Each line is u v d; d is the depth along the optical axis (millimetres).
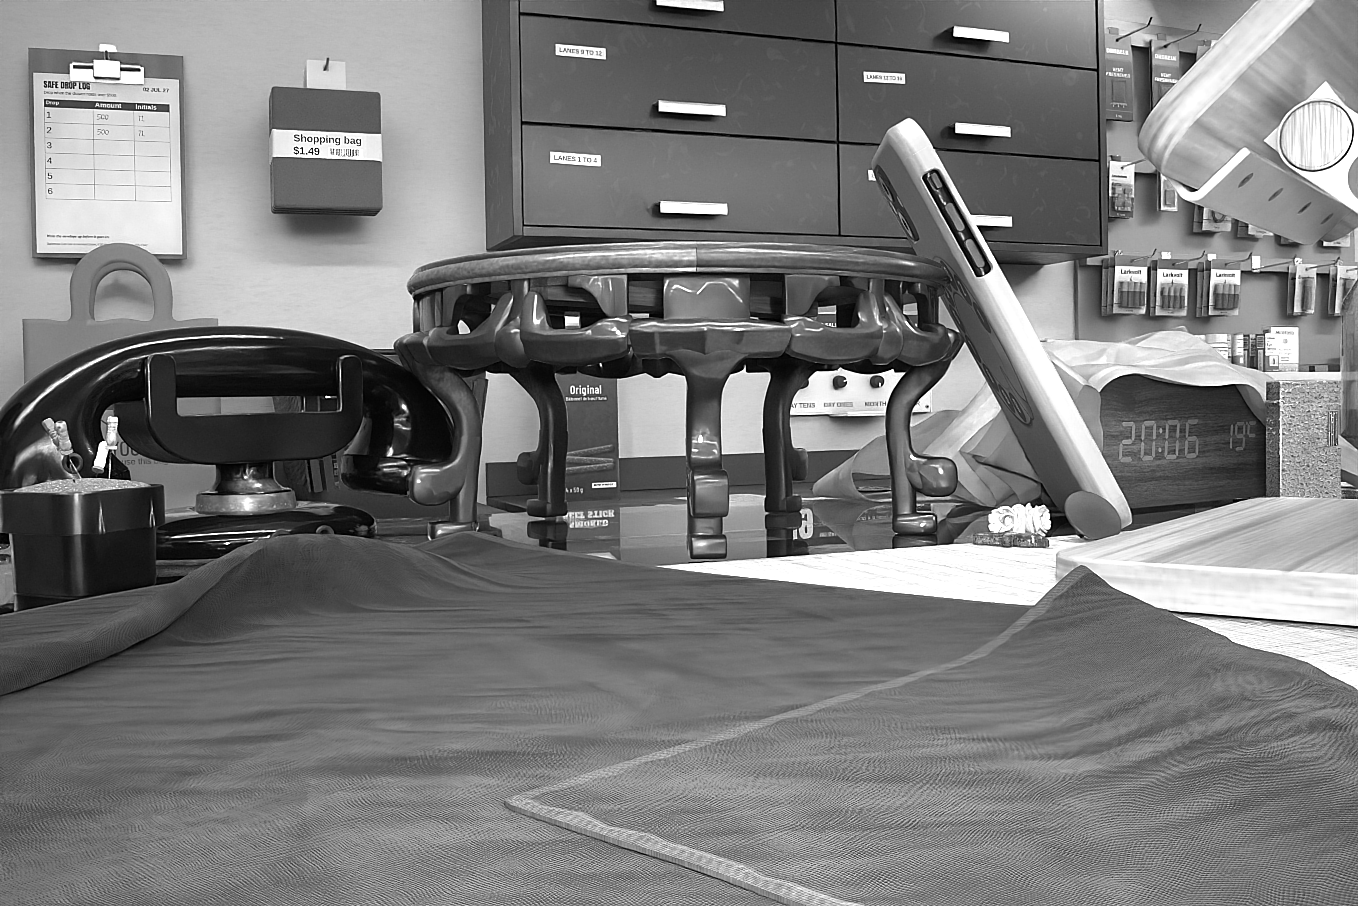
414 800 188
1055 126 2405
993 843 162
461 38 2191
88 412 483
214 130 2051
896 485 570
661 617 346
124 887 158
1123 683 233
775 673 273
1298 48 325
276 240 2093
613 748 216
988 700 239
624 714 239
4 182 1941
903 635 313
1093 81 2435
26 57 1946
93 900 154
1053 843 163
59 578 416
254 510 533
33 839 176
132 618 296
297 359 555
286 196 1970
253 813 186
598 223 2086
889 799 181
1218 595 328
